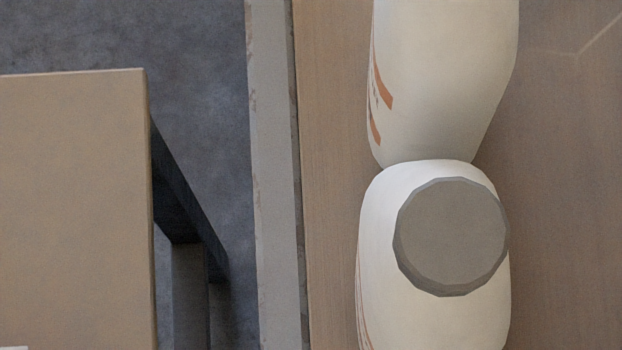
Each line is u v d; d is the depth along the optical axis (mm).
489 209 367
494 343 414
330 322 554
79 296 1027
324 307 555
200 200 1985
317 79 570
